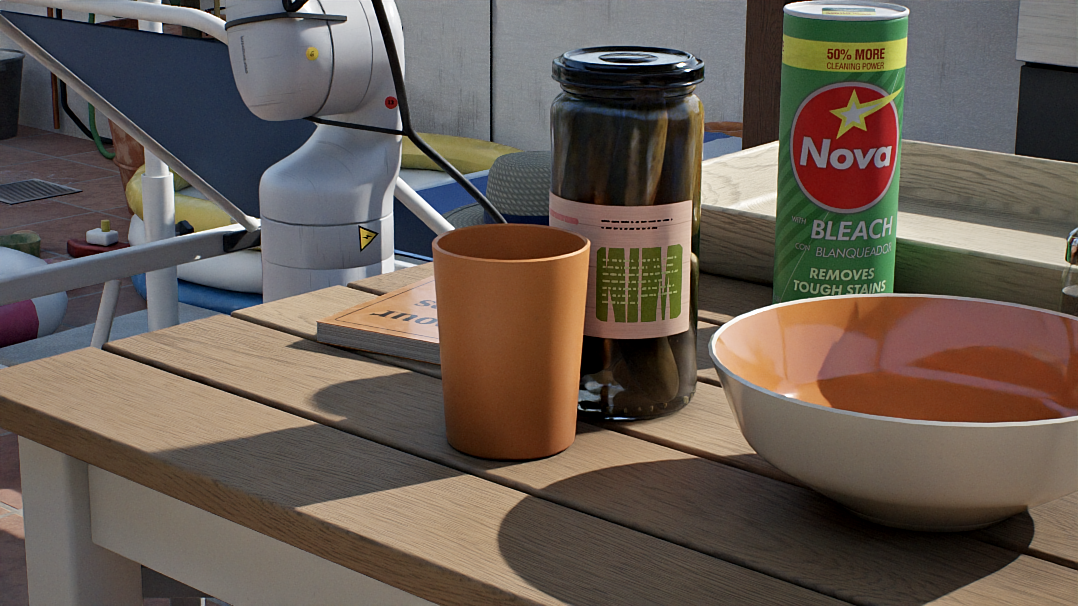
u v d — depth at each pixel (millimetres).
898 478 783
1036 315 919
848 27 1045
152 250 3017
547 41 4292
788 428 801
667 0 4048
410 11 4560
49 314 3563
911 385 934
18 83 5520
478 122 4480
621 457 917
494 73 4417
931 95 3671
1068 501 867
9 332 3473
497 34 4388
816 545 817
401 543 817
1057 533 831
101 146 5294
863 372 935
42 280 2877
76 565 1014
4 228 4513
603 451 925
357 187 1349
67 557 1013
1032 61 2735
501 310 886
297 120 2540
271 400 995
